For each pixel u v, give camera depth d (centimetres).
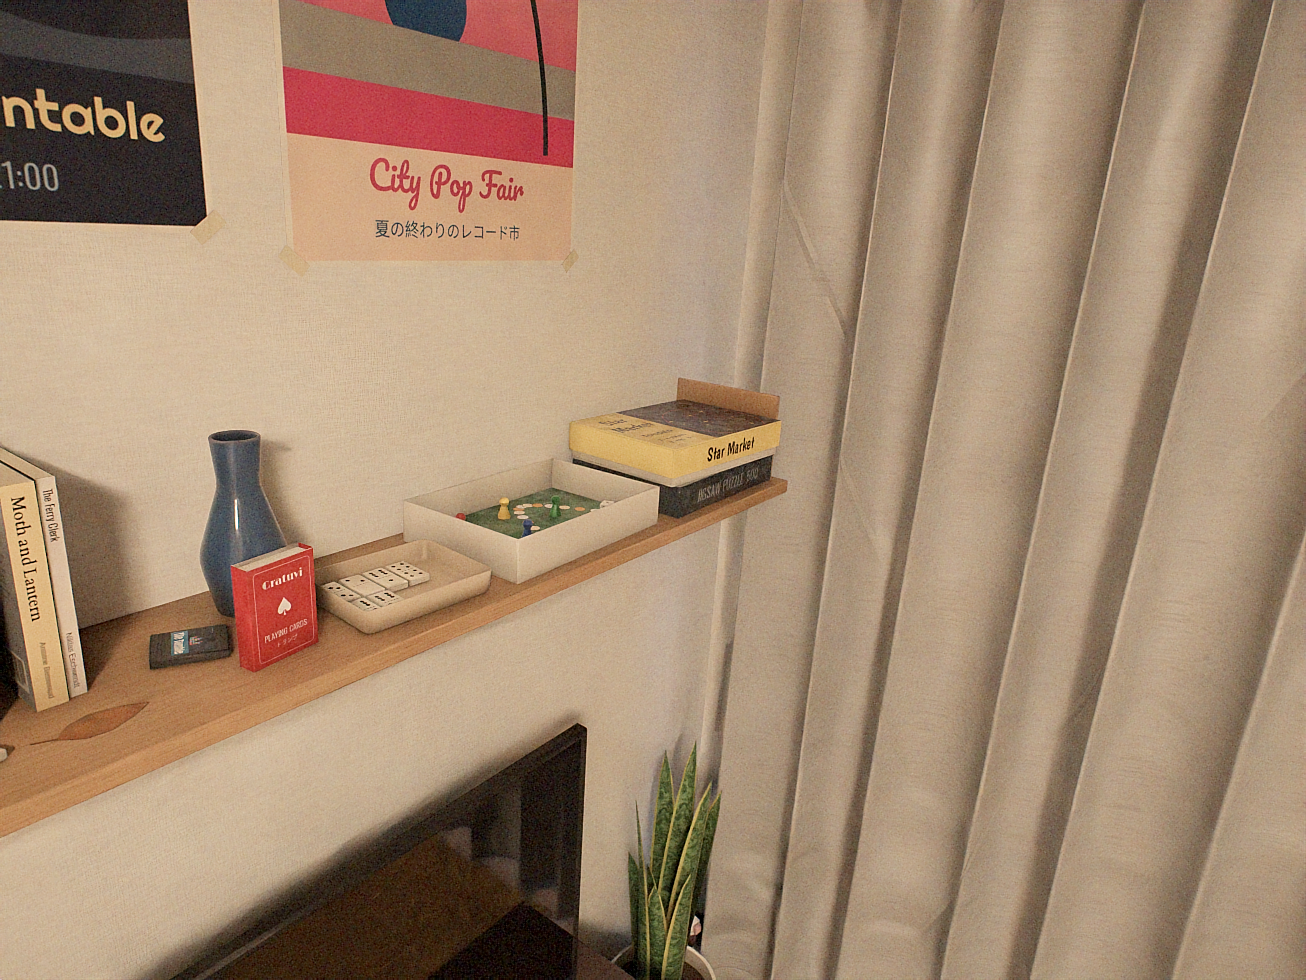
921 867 142.9
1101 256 105.8
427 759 116.6
